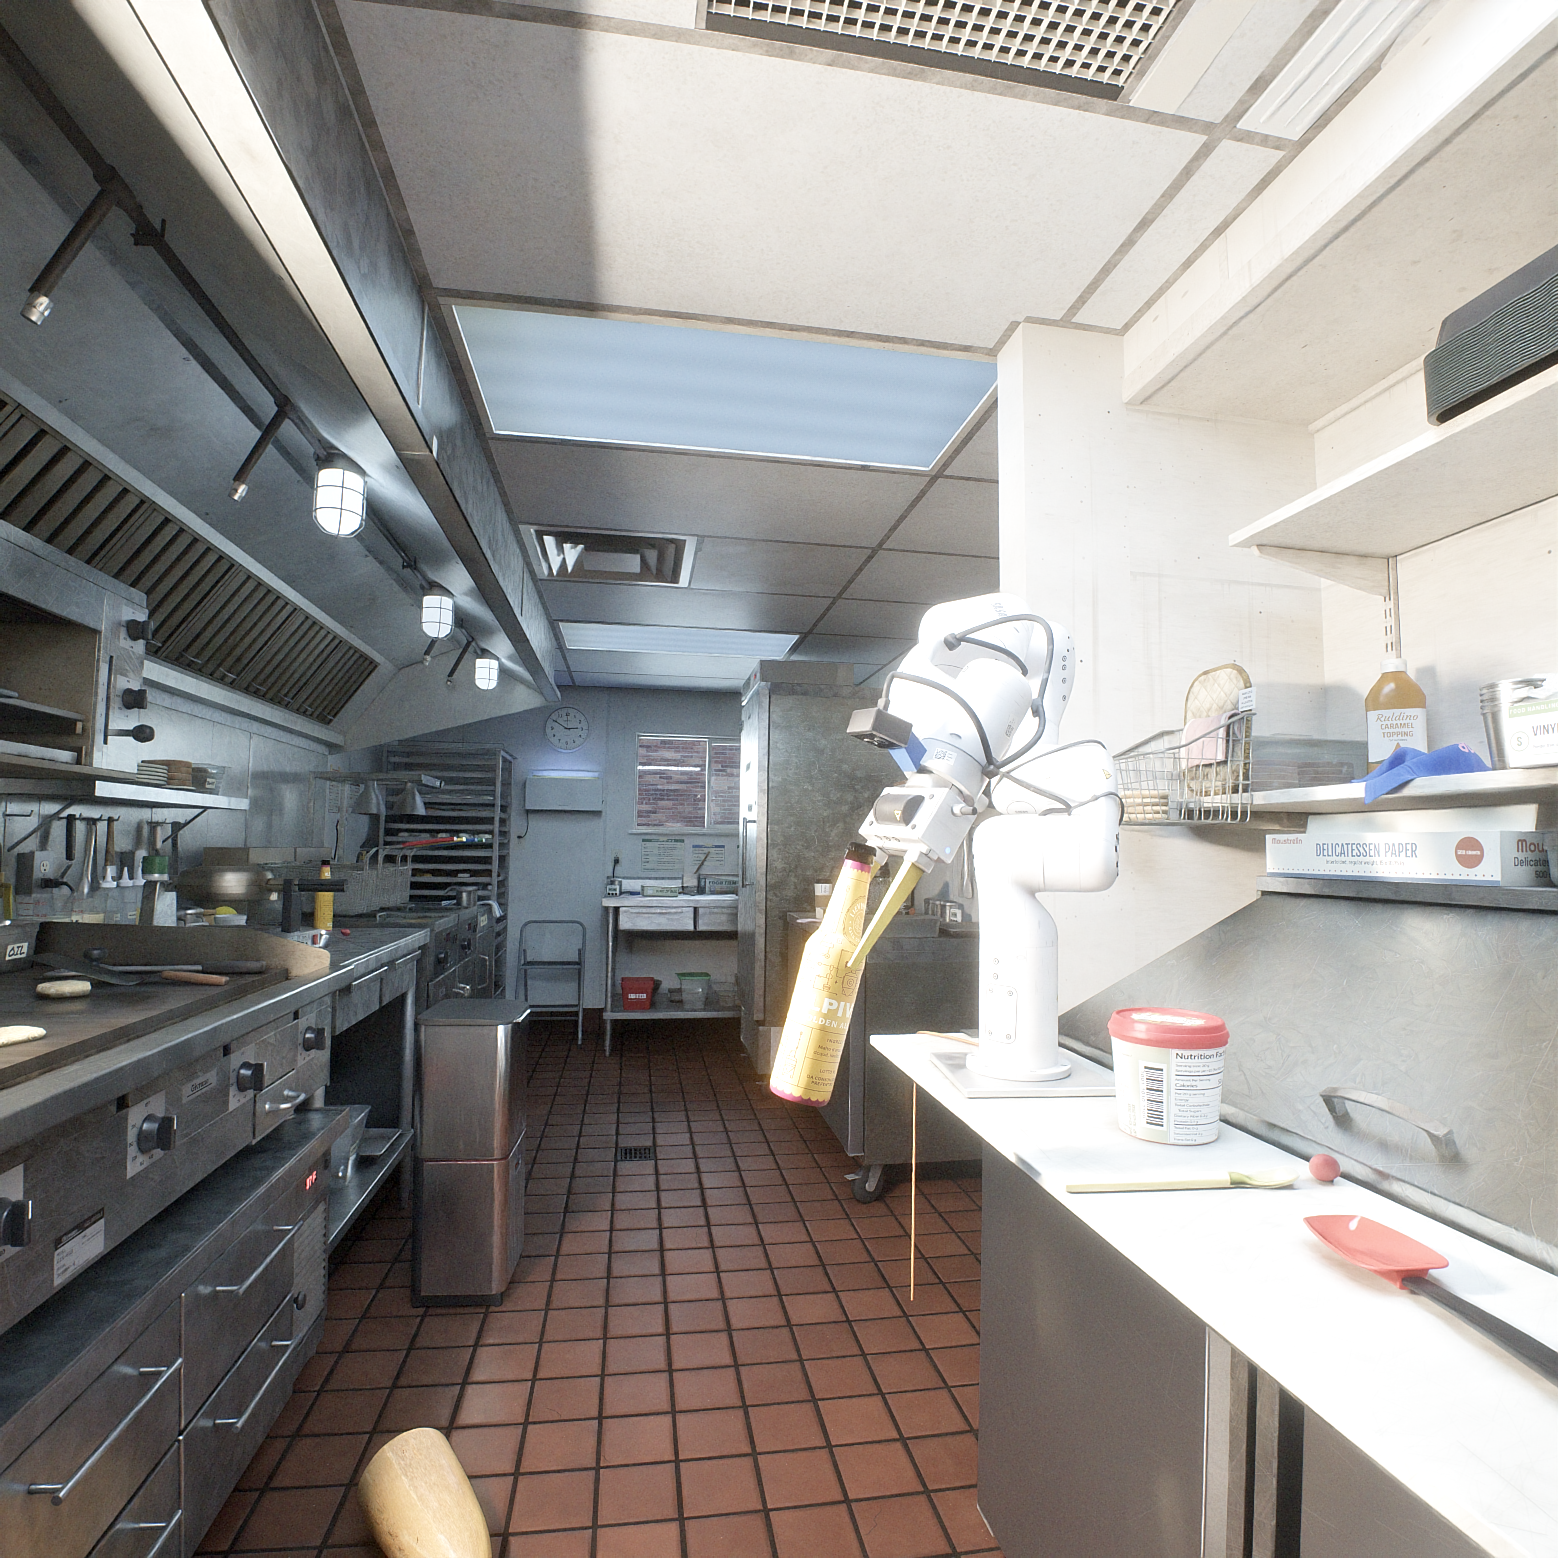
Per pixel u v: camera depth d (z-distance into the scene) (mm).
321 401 1609
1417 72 1026
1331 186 1161
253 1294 1406
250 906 2881
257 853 2928
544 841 5592
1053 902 1614
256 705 3236
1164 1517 831
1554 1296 519
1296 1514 700
